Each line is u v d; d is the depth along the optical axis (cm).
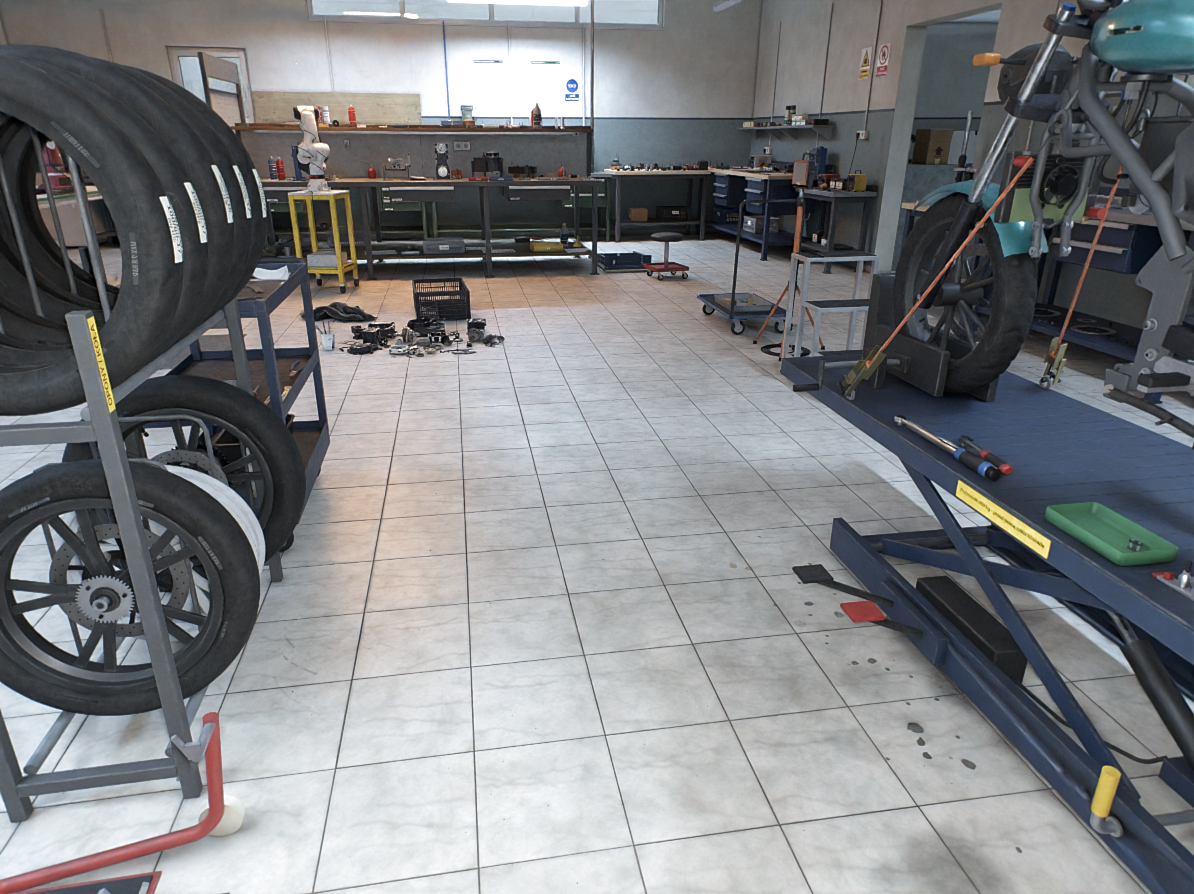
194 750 132.6
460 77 982.9
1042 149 186.9
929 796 163.1
